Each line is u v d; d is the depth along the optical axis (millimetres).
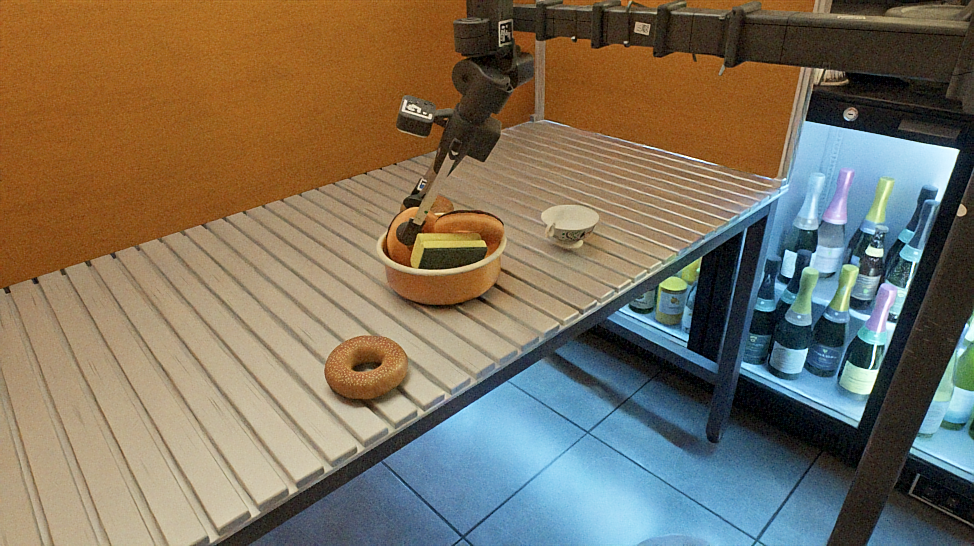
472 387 786
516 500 1465
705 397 1751
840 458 1512
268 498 608
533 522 1410
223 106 1133
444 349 810
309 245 1088
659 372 1856
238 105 1150
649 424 1667
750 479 1492
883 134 1168
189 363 803
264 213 1218
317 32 1203
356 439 688
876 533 1347
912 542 1323
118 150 1041
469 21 740
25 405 741
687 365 1570
